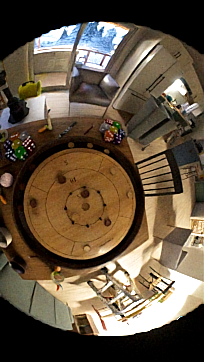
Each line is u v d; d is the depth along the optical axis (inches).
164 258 38.23
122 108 61.53
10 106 8.53
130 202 16.55
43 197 10.75
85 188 13.62
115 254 13.19
